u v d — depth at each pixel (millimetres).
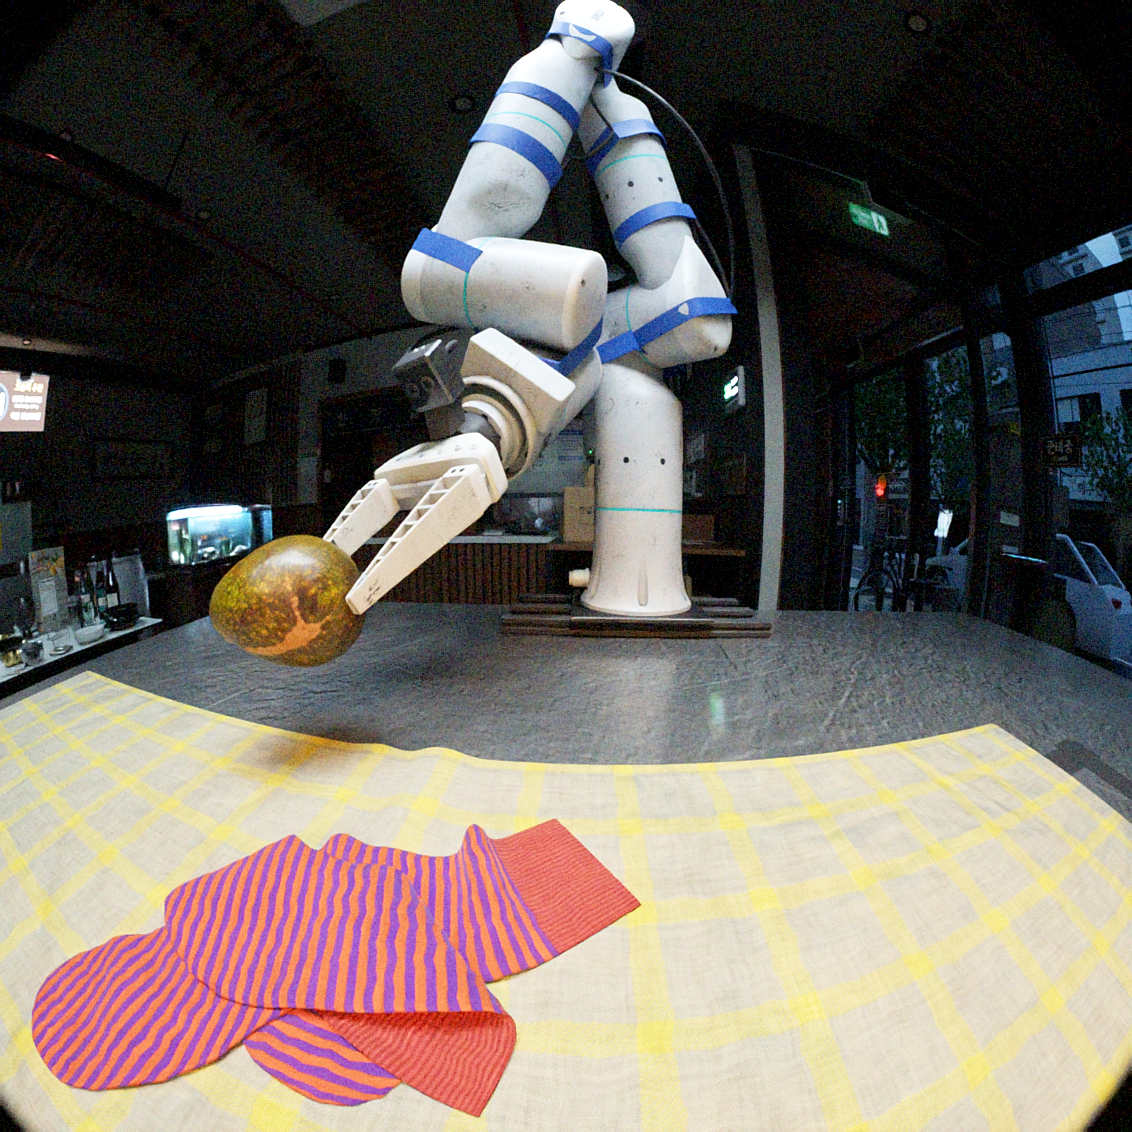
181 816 154
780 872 152
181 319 2311
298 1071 59
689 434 2473
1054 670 286
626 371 498
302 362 3859
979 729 222
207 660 385
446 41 751
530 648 481
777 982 99
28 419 1497
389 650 461
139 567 1885
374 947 104
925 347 1874
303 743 254
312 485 4097
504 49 834
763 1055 74
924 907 105
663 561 524
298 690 339
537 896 150
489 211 323
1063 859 76
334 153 1221
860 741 250
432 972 99
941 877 115
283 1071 57
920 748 222
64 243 679
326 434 4058
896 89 520
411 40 709
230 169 1068
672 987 107
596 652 468
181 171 881
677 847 178
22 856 63
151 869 113
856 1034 68
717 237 1503
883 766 213
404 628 552
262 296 2498
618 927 136
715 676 392
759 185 1116
